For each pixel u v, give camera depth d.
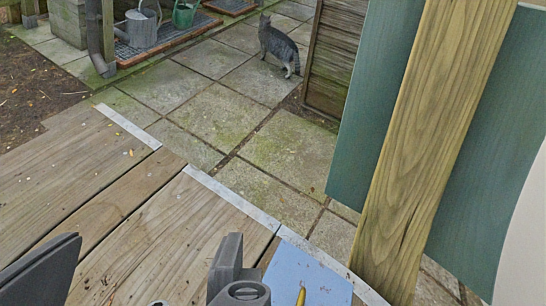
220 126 2.004
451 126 0.440
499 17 0.384
